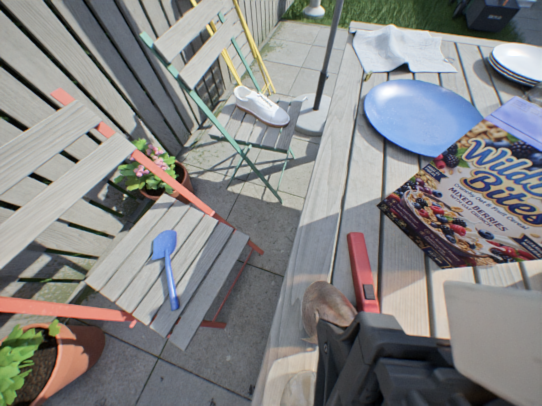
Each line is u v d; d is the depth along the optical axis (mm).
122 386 763
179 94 1134
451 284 56
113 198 929
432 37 608
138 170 817
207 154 1338
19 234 333
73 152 721
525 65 545
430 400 74
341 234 317
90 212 843
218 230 589
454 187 214
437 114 459
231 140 747
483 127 168
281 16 2300
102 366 791
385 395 74
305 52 2014
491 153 172
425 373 77
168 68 521
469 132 177
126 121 880
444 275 288
